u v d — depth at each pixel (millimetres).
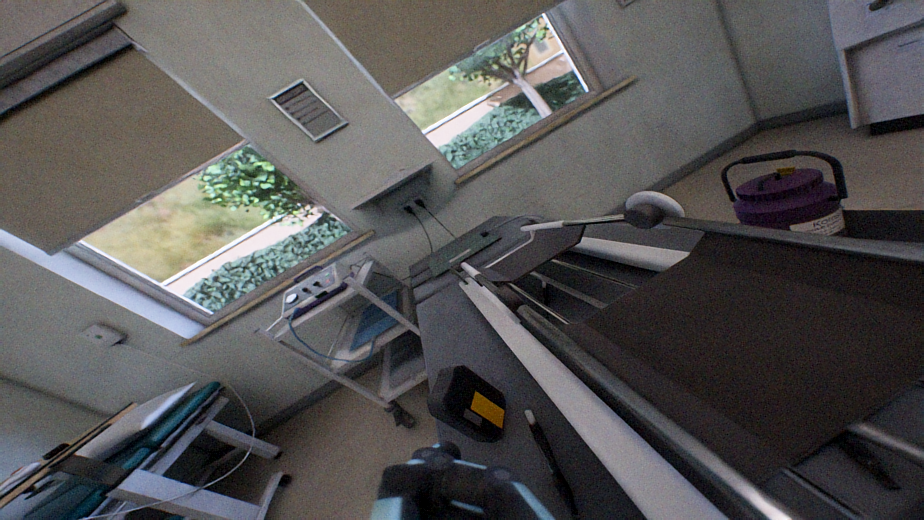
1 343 1366
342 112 1380
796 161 1424
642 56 1626
